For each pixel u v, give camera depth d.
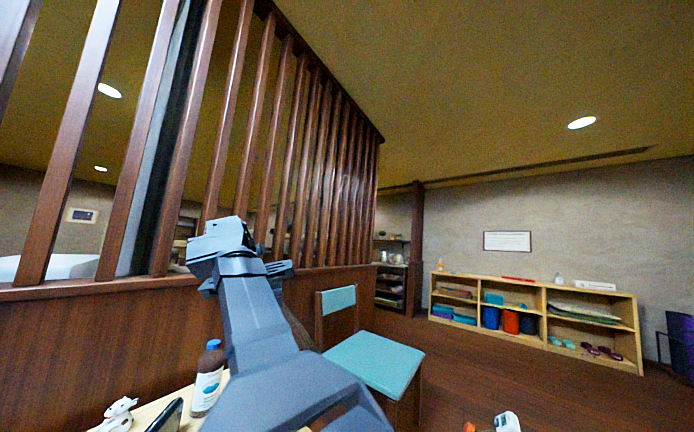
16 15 0.382
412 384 1.270
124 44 1.077
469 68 1.087
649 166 1.888
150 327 0.527
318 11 0.869
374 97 1.337
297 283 0.949
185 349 0.590
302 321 0.976
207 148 2.240
